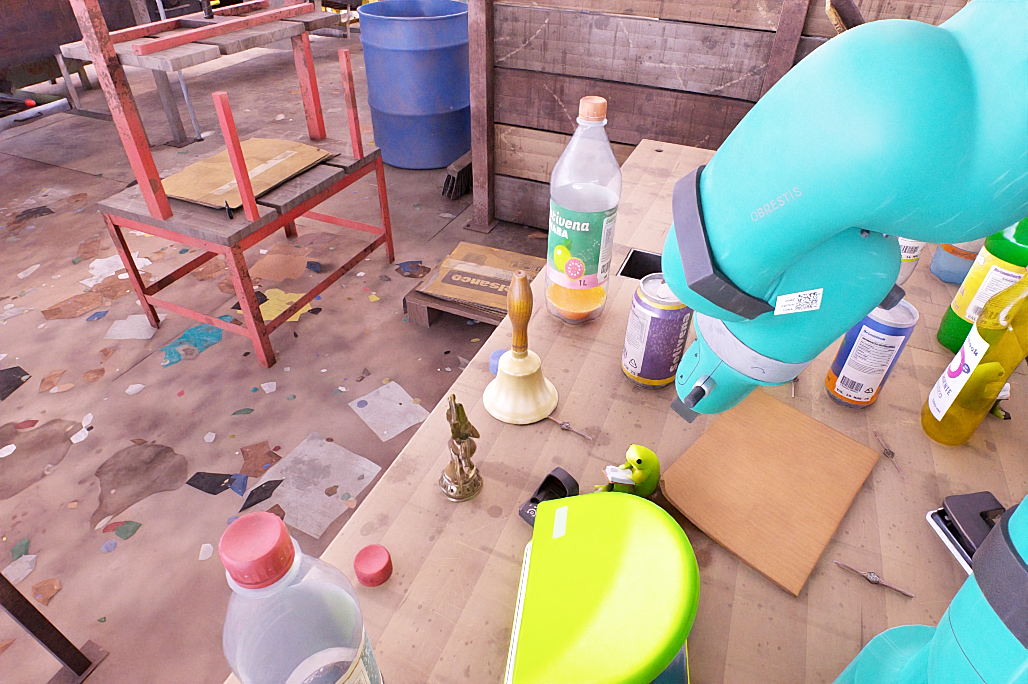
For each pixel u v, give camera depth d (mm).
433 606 466
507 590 478
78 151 3219
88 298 2098
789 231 249
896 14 1640
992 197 221
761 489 557
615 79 2064
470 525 526
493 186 2503
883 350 590
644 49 1970
